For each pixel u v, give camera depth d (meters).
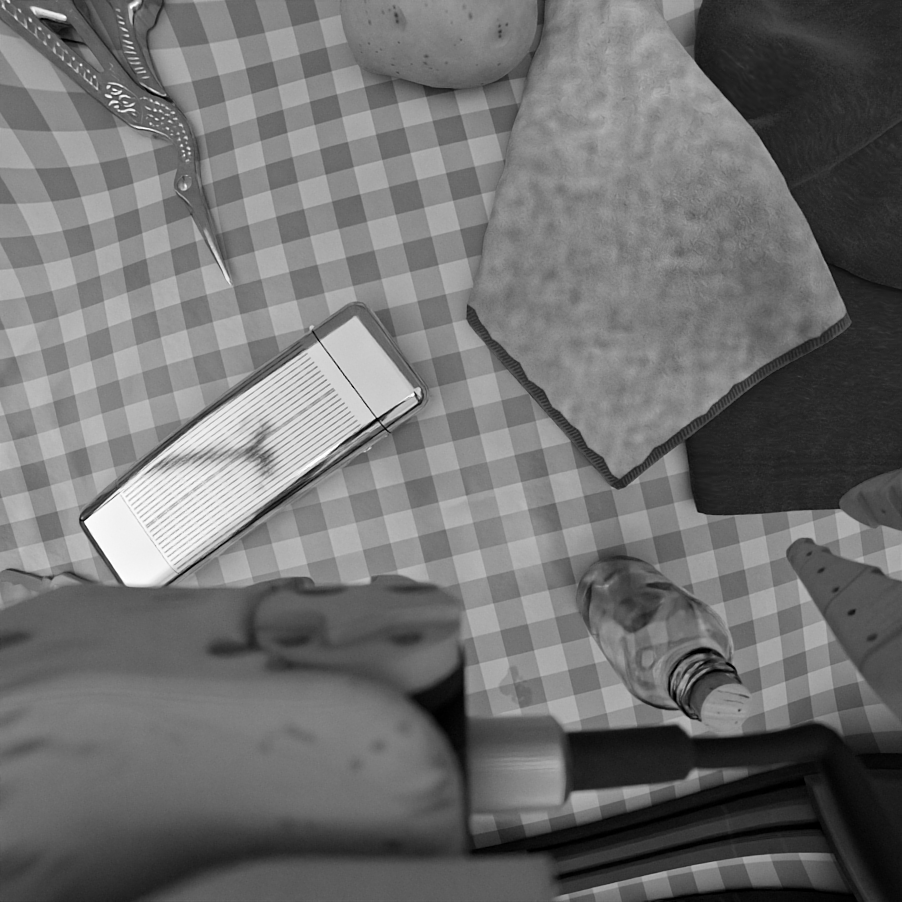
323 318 0.225
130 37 0.211
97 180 0.221
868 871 0.050
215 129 0.220
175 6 0.217
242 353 0.226
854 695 0.237
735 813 0.219
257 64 0.219
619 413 0.225
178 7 0.218
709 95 0.186
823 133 0.187
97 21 0.218
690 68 0.188
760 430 0.224
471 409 0.228
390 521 0.230
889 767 0.231
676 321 0.215
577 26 0.195
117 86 0.212
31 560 0.229
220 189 0.222
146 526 0.204
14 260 0.222
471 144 0.222
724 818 0.219
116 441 0.227
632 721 0.236
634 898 0.242
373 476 0.229
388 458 0.229
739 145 0.183
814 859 0.241
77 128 0.219
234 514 0.204
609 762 0.055
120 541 0.204
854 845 0.051
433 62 0.184
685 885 0.242
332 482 0.229
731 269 0.200
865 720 0.238
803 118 0.186
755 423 0.224
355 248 0.224
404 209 0.223
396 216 0.223
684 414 0.217
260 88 0.219
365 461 0.229
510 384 0.228
